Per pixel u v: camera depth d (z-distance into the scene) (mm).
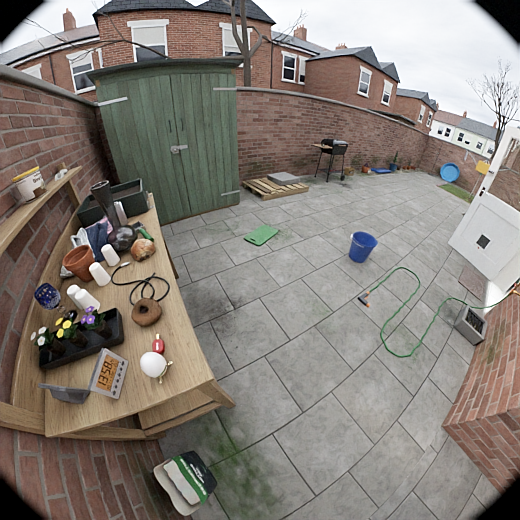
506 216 1340
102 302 517
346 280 1750
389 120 4387
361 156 4783
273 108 2828
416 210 3157
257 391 1043
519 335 607
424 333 1271
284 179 3257
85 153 1246
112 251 627
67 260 527
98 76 1016
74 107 987
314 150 3875
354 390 1015
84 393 303
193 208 2532
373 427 821
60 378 315
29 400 216
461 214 3362
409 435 736
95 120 1624
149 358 331
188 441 789
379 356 1176
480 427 472
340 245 2166
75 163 1016
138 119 1498
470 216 1856
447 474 471
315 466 696
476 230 1813
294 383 1080
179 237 2245
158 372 338
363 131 4193
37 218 535
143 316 452
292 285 1704
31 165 499
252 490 606
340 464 688
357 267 1886
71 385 311
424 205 3430
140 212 954
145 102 1423
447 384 920
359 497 524
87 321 358
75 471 230
